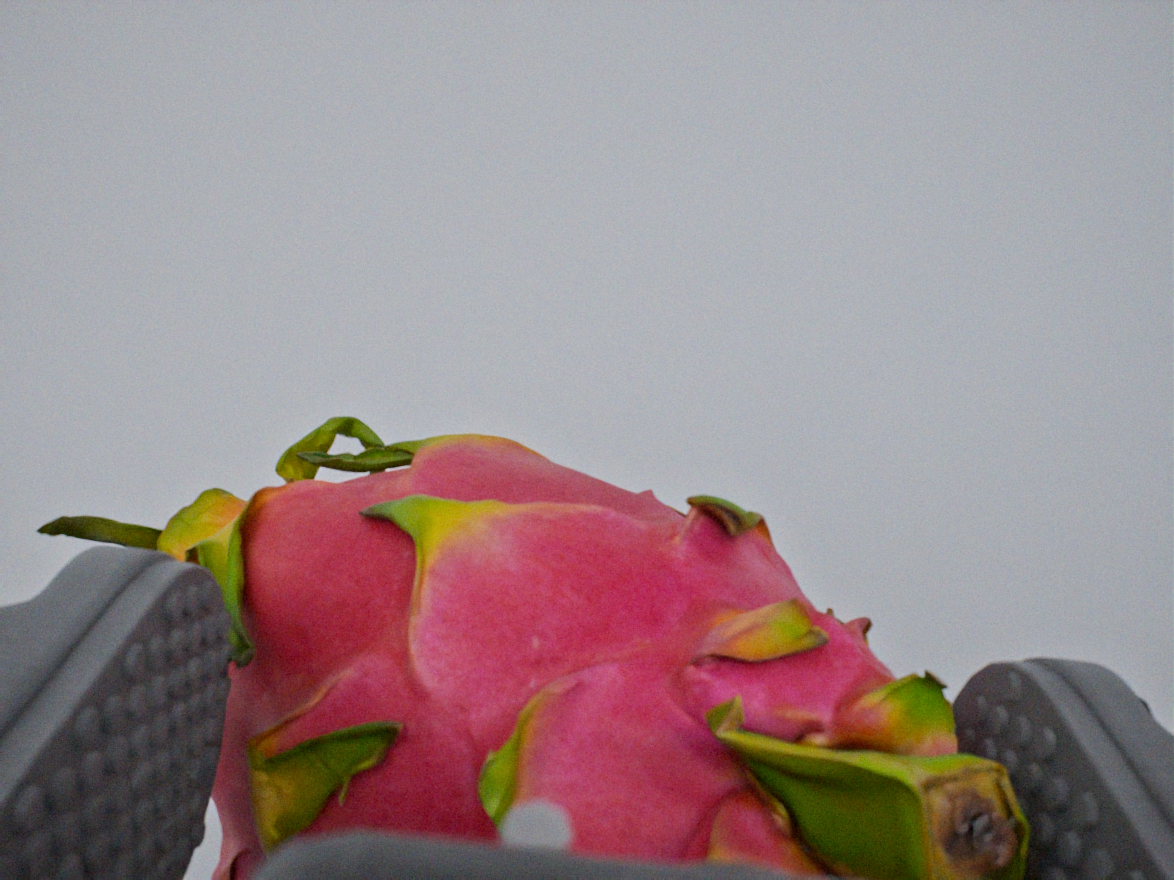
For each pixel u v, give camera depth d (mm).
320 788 106
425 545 112
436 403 306
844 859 92
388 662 108
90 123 296
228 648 109
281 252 302
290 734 109
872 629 323
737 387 321
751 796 95
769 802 97
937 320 332
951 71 338
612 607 107
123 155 297
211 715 108
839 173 330
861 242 330
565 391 312
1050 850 90
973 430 332
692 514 119
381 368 305
